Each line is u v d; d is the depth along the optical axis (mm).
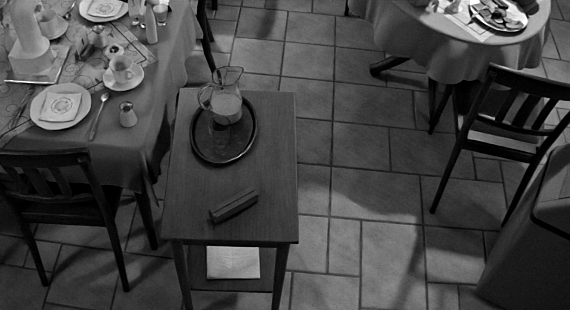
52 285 2282
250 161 1853
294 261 2420
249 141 1895
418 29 2293
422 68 3189
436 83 2901
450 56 2246
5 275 2291
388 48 2392
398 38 2355
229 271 2108
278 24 3354
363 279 2381
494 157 2820
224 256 2147
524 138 2290
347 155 2781
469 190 2687
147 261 2382
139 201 2110
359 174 2715
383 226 2546
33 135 1814
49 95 1904
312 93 3023
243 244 1754
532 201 1980
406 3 2333
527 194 2181
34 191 2010
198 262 2130
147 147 1851
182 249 1770
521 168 2785
